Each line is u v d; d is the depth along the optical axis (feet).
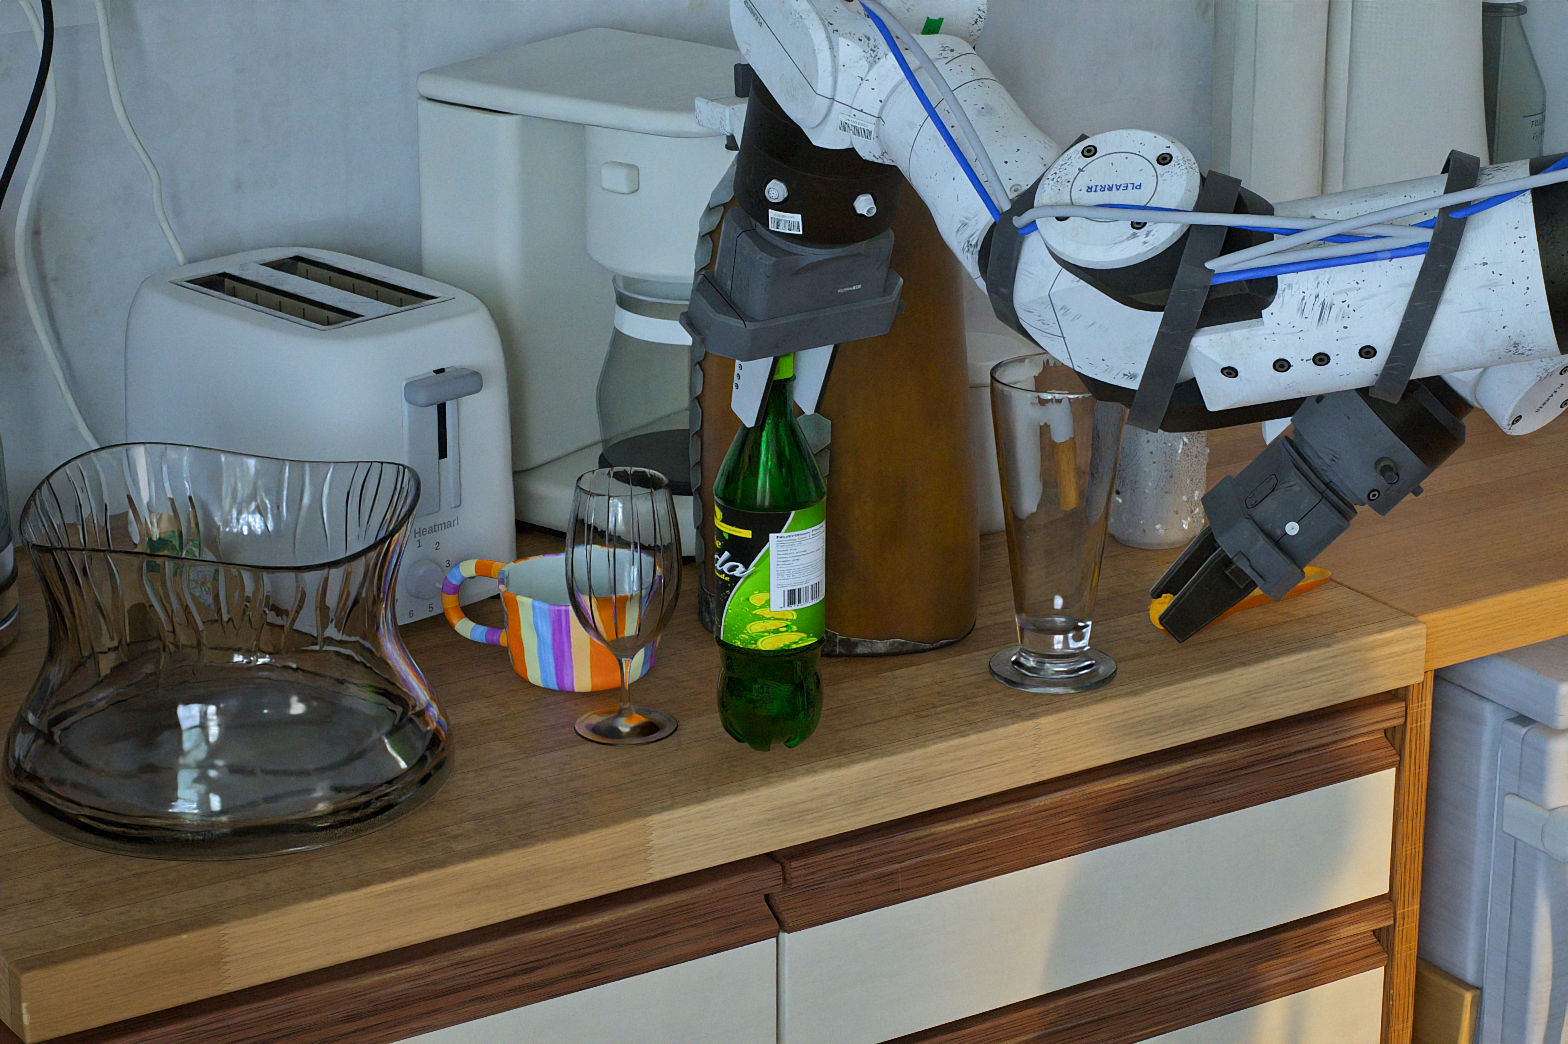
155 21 8.084
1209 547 7.751
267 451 7.610
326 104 8.357
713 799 6.942
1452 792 8.402
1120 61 9.518
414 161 8.514
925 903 7.364
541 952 6.879
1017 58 9.342
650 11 8.739
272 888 6.575
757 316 6.687
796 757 7.128
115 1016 6.375
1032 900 7.513
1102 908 7.621
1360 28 9.468
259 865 6.666
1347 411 7.485
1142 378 5.833
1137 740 7.457
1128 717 7.427
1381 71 9.483
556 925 6.883
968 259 6.005
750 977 7.179
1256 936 7.893
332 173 8.411
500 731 7.247
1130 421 5.976
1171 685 7.475
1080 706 7.369
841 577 7.534
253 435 7.630
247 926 6.467
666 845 6.902
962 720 7.301
